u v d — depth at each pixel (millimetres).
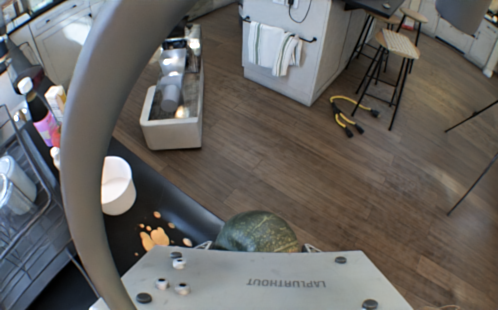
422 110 2075
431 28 3175
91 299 340
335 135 1830
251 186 1568
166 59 1493
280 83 2022
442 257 1253
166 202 459
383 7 1214
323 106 2013
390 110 2035
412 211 1461
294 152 1728
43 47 1616
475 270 1160
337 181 1597
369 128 1888
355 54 2523
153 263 118
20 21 1327
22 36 1377
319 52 1628
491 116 2167
